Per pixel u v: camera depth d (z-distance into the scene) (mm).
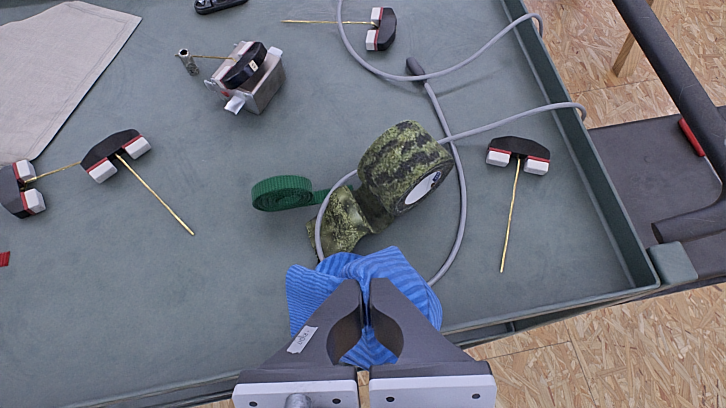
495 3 438
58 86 395
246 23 428
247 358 298
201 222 340
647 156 784
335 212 325
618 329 1129
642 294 324
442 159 293
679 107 338
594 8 1612
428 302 225
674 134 805
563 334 1125
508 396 1065
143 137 363
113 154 353
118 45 416
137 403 566
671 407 1052
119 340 303
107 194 351
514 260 325
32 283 320
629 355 1103
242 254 329
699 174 770
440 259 326
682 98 334
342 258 315
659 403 1056
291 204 336
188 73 402
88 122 380
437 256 327
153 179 356
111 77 401
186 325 307
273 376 143
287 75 401
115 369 295
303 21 421
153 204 347
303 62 407
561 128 373
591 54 1519
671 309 1150
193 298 315
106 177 350
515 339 1121
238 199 348
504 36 419
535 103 386
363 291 199
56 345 302
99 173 342
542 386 1074
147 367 295
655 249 298
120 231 337
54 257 329
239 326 306
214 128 377
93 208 345
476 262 325
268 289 317
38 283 320
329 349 175
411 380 138
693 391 1067
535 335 1125
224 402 1063
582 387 1072
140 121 380
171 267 325
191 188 352
